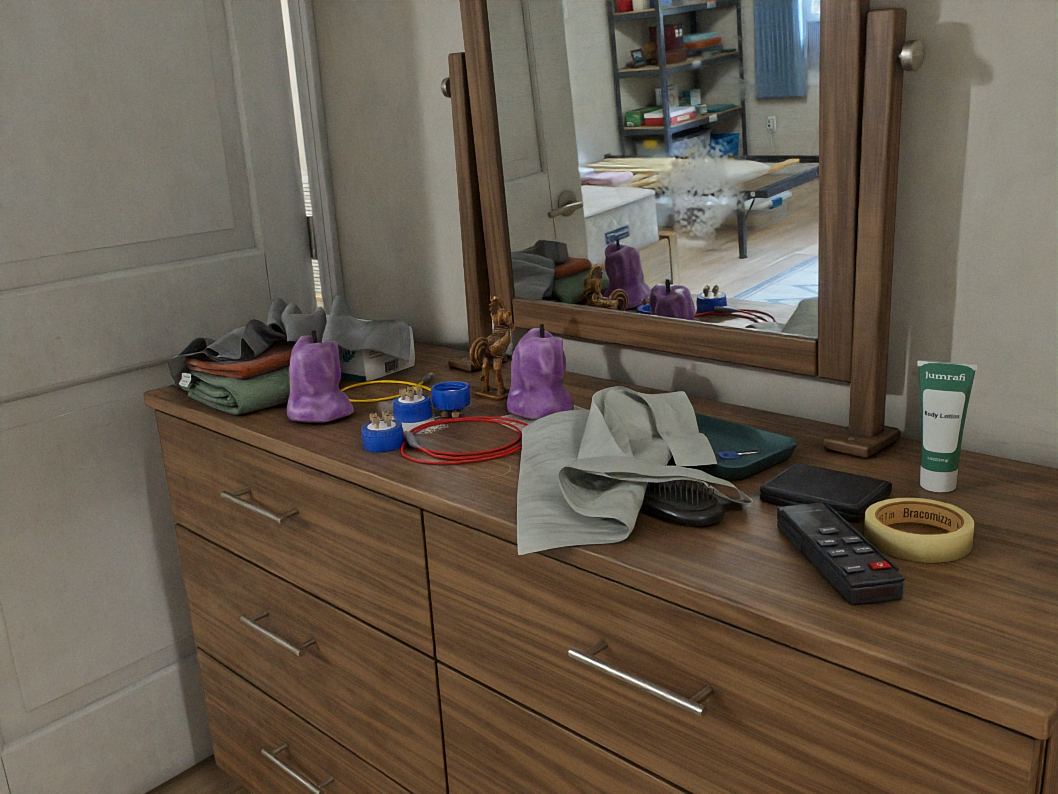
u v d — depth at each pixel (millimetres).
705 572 924
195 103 1829
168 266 1840
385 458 1267
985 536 964
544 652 1085
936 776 781
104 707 1879
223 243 1925
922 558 918
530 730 1139
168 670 1975
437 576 1192
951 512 968
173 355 1873
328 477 1311
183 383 1575
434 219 1790
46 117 1636
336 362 1425
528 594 1080
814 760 862
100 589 1838
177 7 1774
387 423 1301
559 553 1012
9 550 1702
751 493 1096
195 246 1881
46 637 1775
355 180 1923
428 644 1243
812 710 850
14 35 1580
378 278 1950
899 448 1203
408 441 1294
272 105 1947
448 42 1653
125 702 1910
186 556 1704
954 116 1122
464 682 1208
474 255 1620
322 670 1459
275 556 1473
